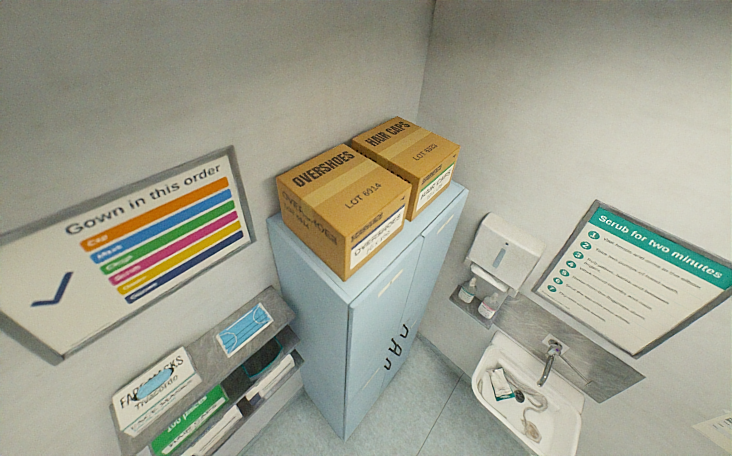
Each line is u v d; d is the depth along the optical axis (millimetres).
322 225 727
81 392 698
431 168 909
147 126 576
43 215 501
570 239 1129
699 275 873
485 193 1350
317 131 970
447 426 1838
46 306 557
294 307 1143
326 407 1602
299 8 726
